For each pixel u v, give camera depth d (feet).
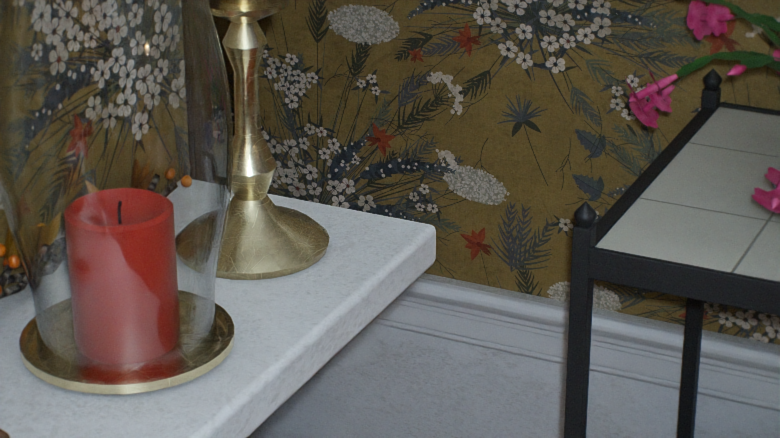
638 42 6.115
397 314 6.937
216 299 3.786
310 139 6.858
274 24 6.735
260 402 3.464
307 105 6.806
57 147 3.917
